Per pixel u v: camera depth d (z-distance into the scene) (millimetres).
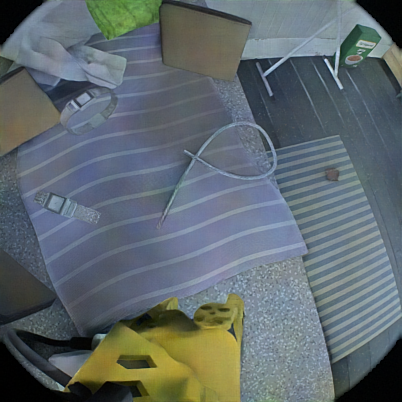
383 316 1125
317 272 1161
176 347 86
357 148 1405
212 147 292
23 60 270
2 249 234
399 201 1338
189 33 257
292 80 1496
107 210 259
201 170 283
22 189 254
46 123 266
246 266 257
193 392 62
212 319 100
